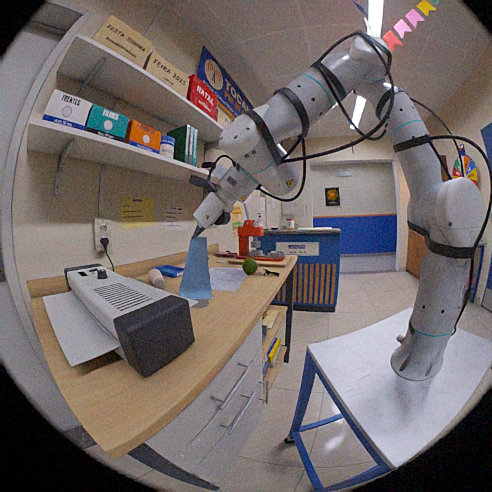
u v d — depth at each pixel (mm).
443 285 188
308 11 795
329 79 285
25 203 253
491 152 654
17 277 181
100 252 551
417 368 171
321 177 4752
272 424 517
